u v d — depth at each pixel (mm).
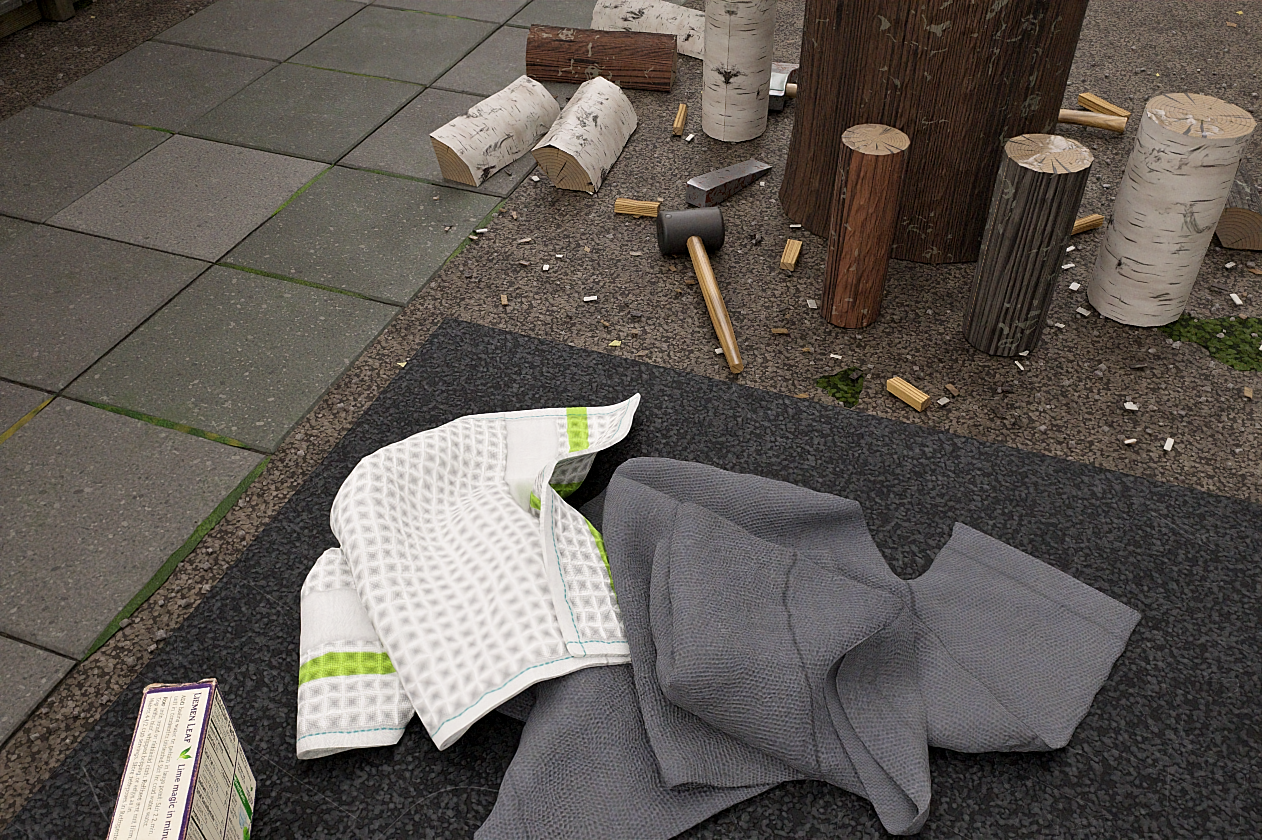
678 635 472
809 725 467
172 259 1775
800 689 469
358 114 2165
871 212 1503
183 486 1386
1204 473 1405
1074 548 573
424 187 1951
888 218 1521
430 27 2497
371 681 495
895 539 578
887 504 598
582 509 587
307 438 1455
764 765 472
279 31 2480
